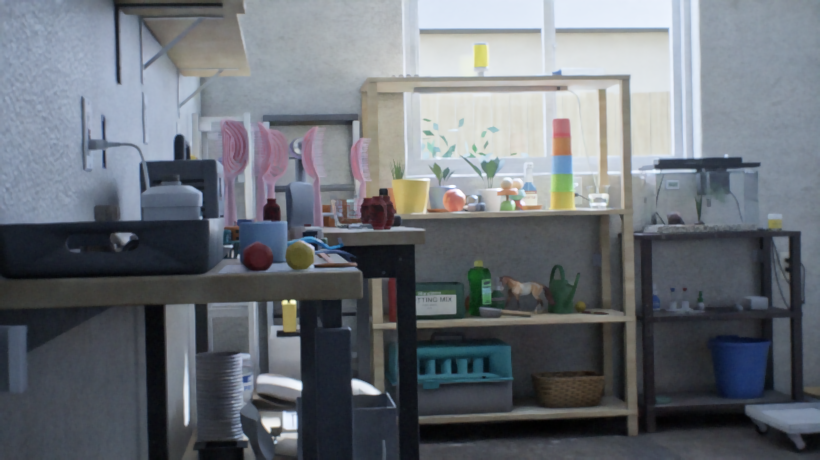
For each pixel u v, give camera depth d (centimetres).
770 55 506.0
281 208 484.9
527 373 496.4
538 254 496.3
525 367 496.2
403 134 489.9
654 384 466.6
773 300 507.2
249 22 482.7
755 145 505.7
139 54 271.3
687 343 503.5
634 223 500.5
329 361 123.5
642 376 501.6
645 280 465.7
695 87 506.9
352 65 487.3
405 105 490.9
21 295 119.4
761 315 470.4
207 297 121.4
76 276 122.0
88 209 194.1
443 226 492.0
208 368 278.8
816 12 507.9
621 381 500.6
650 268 465.9
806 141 508.0
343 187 473.6
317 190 288.8
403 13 490.5
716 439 450.9
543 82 462.6
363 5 487.5
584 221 498.2
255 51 483.1
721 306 504.9
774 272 507.2
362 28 487.6
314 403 245.2
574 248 497.9
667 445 441.6
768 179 506.4
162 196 145.2
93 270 121.9
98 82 208.3
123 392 230.9
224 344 483.0
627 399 460.7
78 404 180.4
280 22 484.0
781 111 506.7
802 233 508.3
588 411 458.5
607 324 493.6
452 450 441.1
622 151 459.4
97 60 207.7
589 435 464.2
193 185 221.7
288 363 406.7
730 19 503.9
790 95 507.1
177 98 370.6
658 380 502.3
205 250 123.4
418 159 500.8
